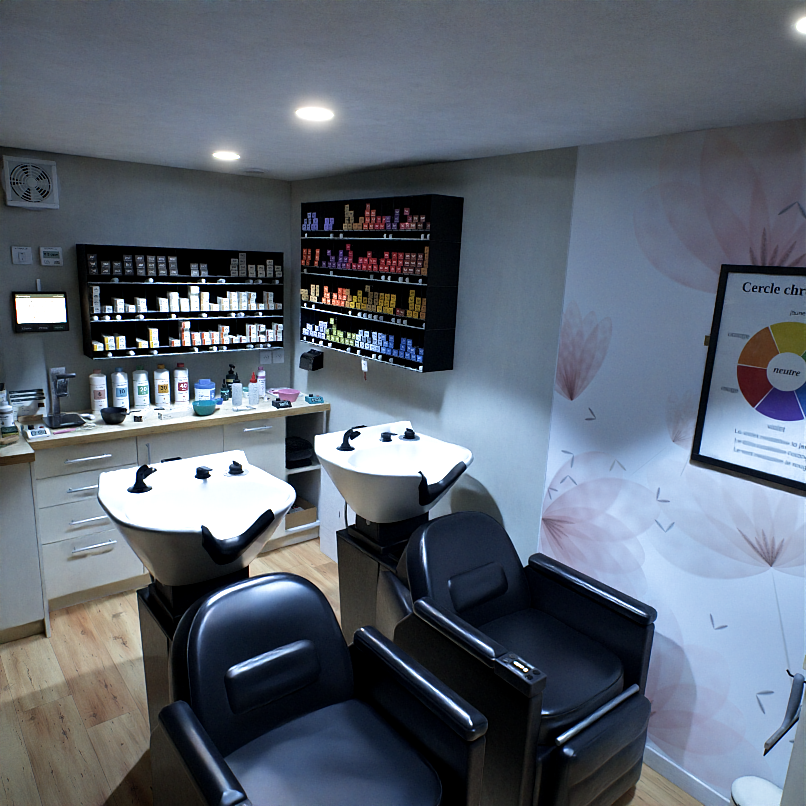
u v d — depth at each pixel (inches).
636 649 84.83
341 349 130.48
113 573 125.91
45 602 112.70
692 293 78.85
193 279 138.50
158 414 129.03
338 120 79.53
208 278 143.16
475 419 111.52
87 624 118.76
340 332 128.82
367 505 98.60
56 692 100.57
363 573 103.88
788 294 70.11
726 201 74.49
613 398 89.29
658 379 83.66
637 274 84.35
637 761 82.25
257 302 149.84
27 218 120.13
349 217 123.09
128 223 131.37
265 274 145.74
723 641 80.68
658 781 88.45
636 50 48.69
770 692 76.78
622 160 84.23
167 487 85.62
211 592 72.08
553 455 98.78
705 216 76.57
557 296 94.90
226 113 78.34
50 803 80.74
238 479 90.16
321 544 151.05
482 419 110.16
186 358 144.98
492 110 70.48
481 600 91.53
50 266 124.17
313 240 135.04
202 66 58.29
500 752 73.73
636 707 79.65
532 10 41.81
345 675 75.26
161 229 135.69
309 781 62.89
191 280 139.48
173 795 61.74
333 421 148.82
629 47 48.09
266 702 69.54
